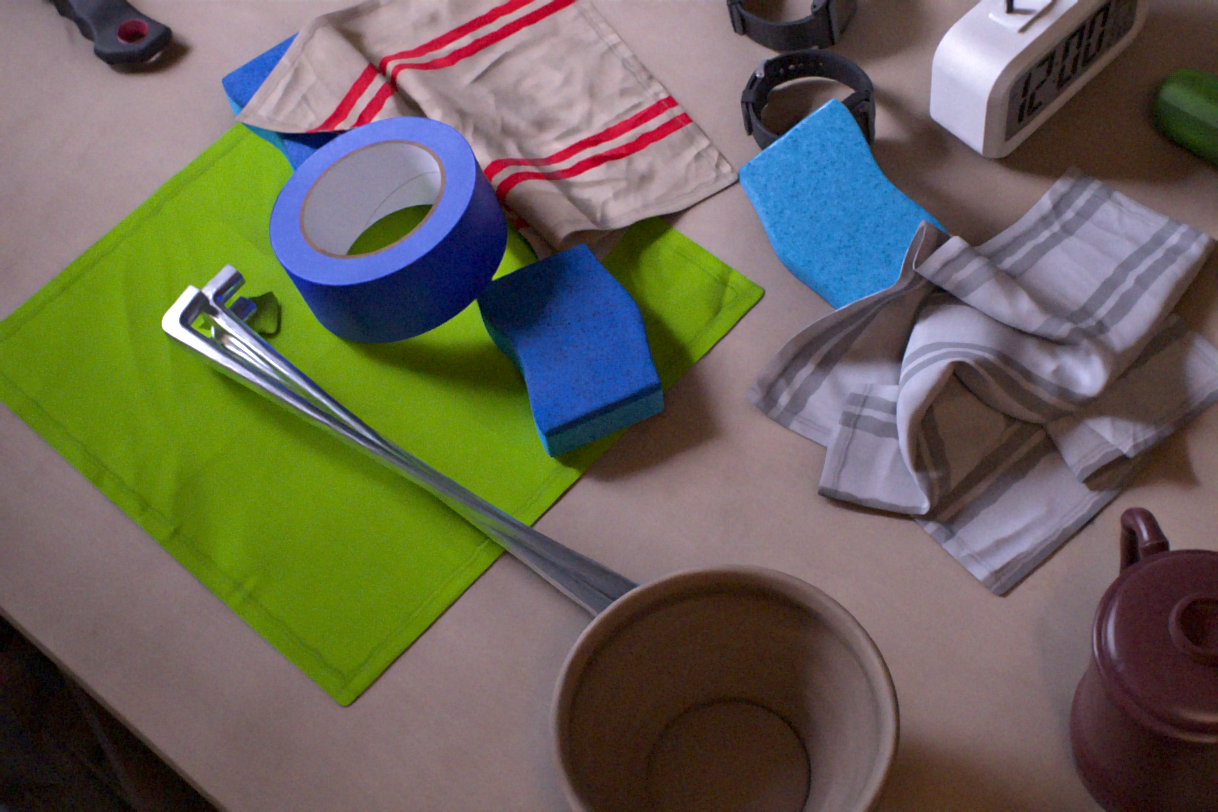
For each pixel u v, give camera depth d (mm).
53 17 1261
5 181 1197
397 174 1128
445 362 1103
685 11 1217
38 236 1174
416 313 1074
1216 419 1043
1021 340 1053
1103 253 1088
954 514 1028
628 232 1136
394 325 1078
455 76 1204
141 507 1073
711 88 1185
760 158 1086
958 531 1023
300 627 1028
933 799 954
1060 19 1092
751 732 972
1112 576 1004
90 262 1160
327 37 1192
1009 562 1011
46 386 1118
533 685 1002
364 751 992
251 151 1191
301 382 1076
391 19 1233
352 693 1007
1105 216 1112
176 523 1066
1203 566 874
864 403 1051
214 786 989
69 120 1217
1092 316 1061
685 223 1137
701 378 1084
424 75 1194
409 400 1092
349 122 1158
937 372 1018
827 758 944
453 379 1096
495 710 997
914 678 986
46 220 1179
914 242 1061
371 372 1104
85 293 1149
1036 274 1079
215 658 1025
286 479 1074
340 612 1031
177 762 998
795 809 951
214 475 1079
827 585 1015
